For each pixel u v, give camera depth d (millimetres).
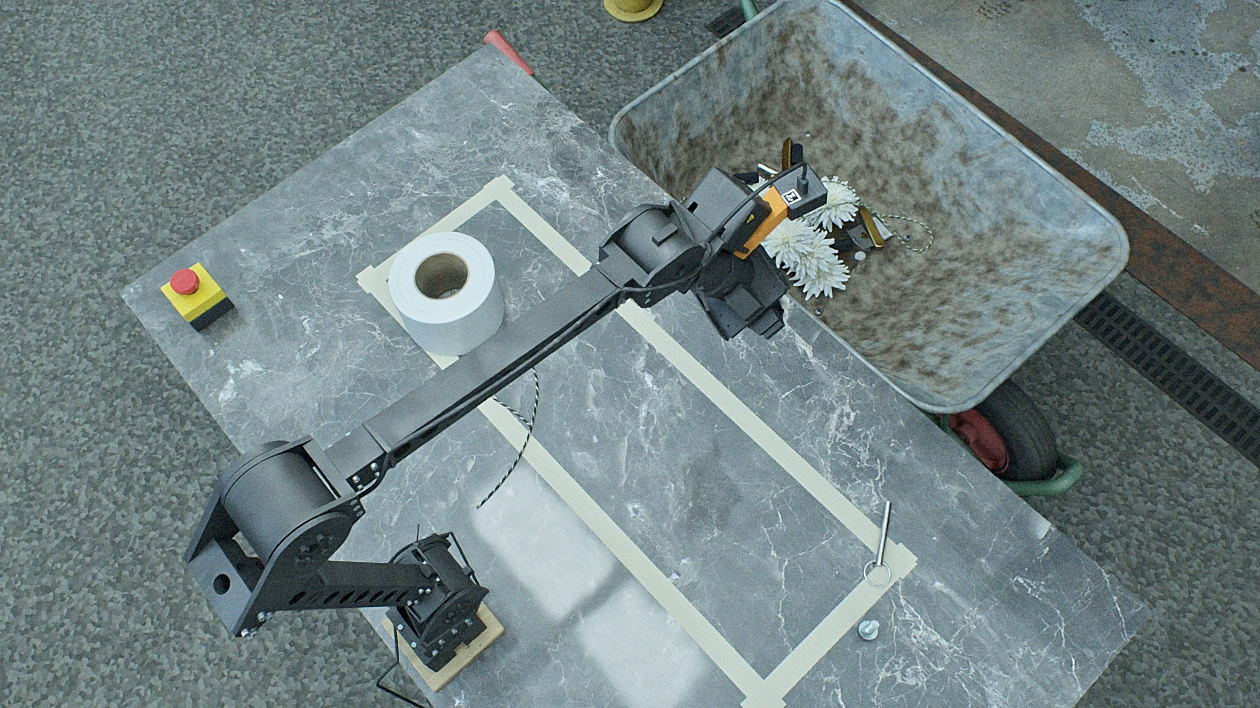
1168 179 2479
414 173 1575
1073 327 2298
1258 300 2305
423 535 1294
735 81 2031
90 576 2117
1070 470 1843
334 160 1594
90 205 2586
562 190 1547
